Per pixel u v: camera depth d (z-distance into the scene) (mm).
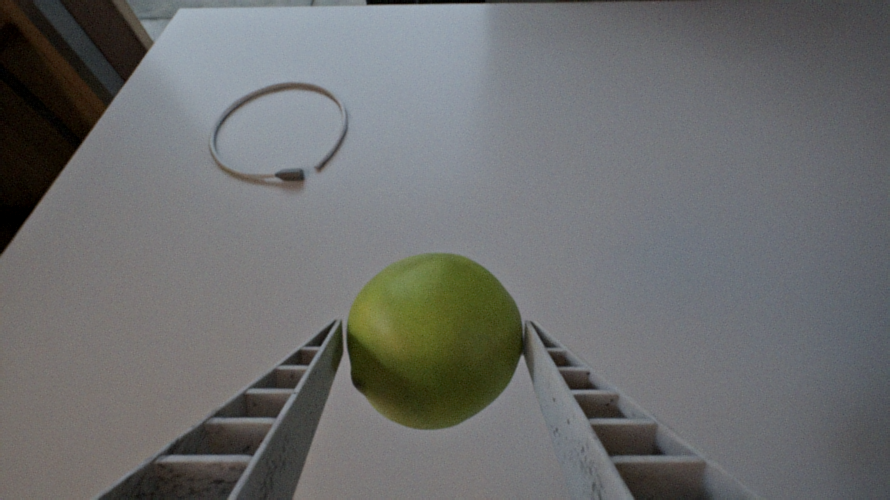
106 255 420
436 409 142
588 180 437
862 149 439
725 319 351
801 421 308
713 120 473
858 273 366
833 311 350
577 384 127
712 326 349
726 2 592
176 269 407
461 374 140
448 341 139
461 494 295
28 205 1464
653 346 343
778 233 392
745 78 507
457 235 410
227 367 353
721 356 335
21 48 930
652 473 88
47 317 387
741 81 504
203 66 580
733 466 295
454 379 139
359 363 151
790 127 461
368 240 413
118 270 410
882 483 285
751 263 377
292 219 431
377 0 1504
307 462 311
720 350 338
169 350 364
